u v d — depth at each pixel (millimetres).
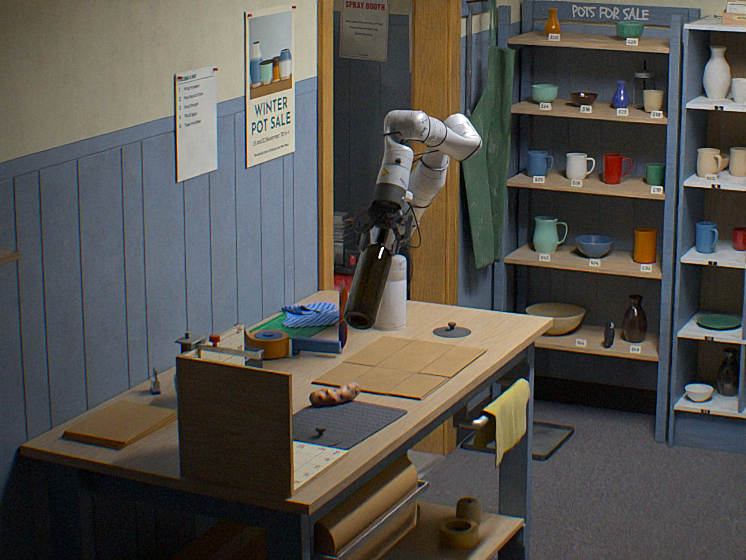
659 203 6373
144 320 4080
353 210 6867
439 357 4321
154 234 4105
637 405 6497
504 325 4648
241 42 4461
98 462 3520
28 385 3630
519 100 6535
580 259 6295
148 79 4040
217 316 4423
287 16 4685
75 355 3802
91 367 3867
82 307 3825
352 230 6881
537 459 5970
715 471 5863
